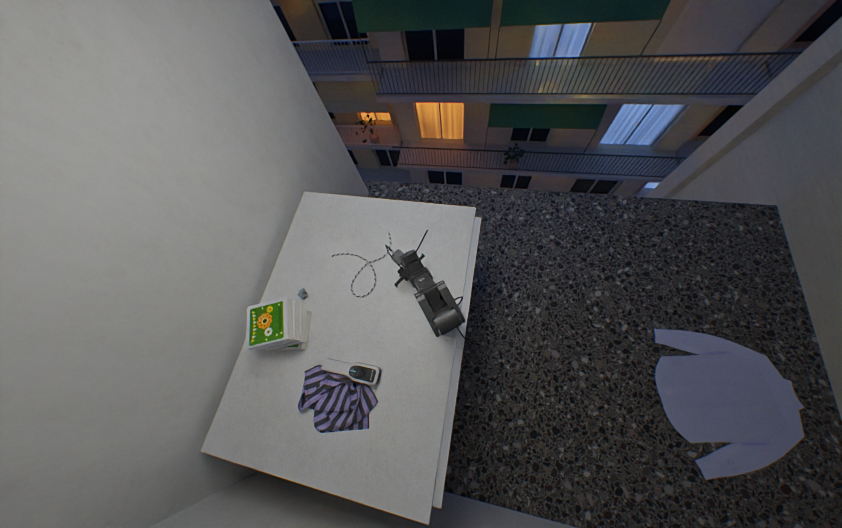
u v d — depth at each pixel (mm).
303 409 974
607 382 1597
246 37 1021
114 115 688
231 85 986
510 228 2027
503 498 1470
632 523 1368
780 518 1306
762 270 1701
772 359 1532
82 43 620
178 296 893
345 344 1072
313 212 1322
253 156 1116
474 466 1537
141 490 853
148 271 801
